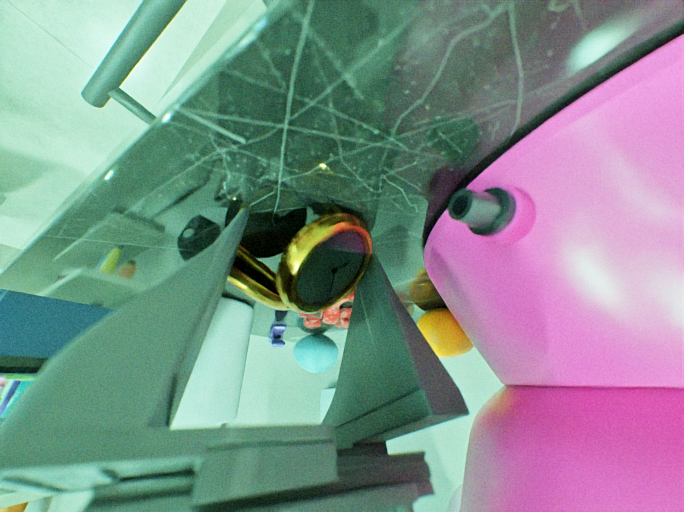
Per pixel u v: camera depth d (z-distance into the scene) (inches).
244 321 8.58
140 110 6.63
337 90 2.50
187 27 24.44
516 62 2.31
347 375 4.67
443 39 2.14
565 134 2.61
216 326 7.64
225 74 2.34
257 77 2.37
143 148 3.05
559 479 2.36
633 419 2.25
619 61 2.32
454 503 12.69
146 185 3.62
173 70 27.75
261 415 21.09
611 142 2.35
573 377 2.94
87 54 26.24
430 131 2.93
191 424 6.33
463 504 3.84
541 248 2.89
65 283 6.93
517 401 3.59
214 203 4.01
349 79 2.41
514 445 3.01
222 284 3.33
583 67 2.36
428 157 3.27
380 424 3.65
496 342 3.96
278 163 3.31
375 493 2.07
